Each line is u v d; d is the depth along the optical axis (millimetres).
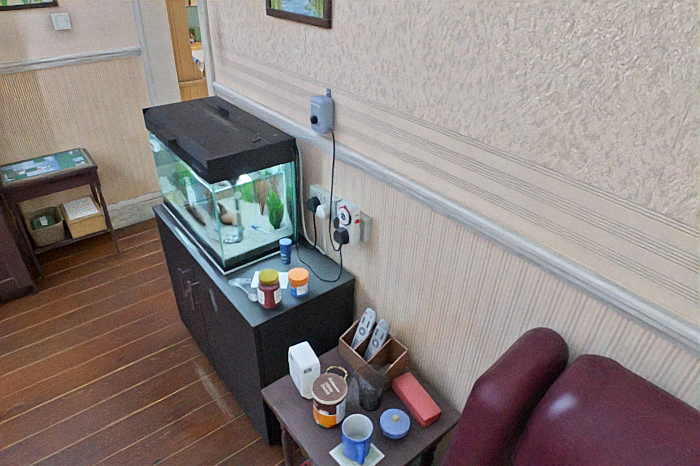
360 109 1274
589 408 741
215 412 1889
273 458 1728
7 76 2288
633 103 720
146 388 1974
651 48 671
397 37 1075
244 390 1704
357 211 1349
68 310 2366
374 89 1201
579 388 770
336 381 1208
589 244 865
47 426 1786
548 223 923
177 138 1479
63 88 2488
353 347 1440
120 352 2141
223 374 1906
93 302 2428
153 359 2116
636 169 751
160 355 2139
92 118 2661
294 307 1415
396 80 1126
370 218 1398
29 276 2377
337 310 1580
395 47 1091
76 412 1851
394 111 1170
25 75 2340
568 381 786
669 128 690
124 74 2665
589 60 751
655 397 735
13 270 2308
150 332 2262
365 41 1166
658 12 647
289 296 1455
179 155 1488
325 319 1559
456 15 927
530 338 920
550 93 827
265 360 1451
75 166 2434
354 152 1341
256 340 1382
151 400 1922
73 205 2684
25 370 2018
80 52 2462
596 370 786
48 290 2494
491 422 822
